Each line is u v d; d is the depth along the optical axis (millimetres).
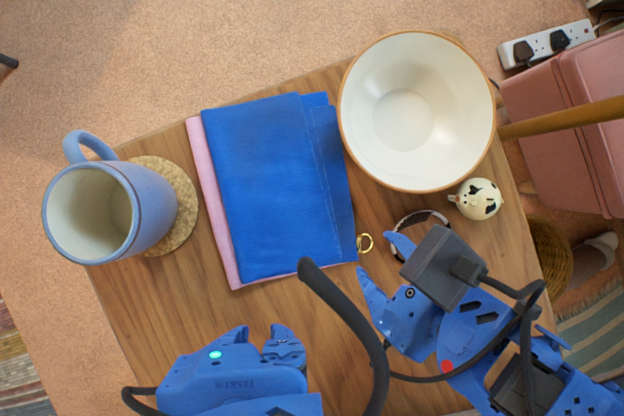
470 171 303
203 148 328
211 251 340
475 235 361
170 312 339
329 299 70
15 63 779
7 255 808
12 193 804
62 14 797
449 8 875
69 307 827
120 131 822
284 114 332
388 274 355
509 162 904
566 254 676
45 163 809
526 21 894
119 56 814
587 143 582
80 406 837
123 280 334
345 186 344
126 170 249
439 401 365
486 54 888
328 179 342
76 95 809
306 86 341
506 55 859
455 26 878
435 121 344
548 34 862
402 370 360
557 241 687
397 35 295
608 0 860
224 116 328
